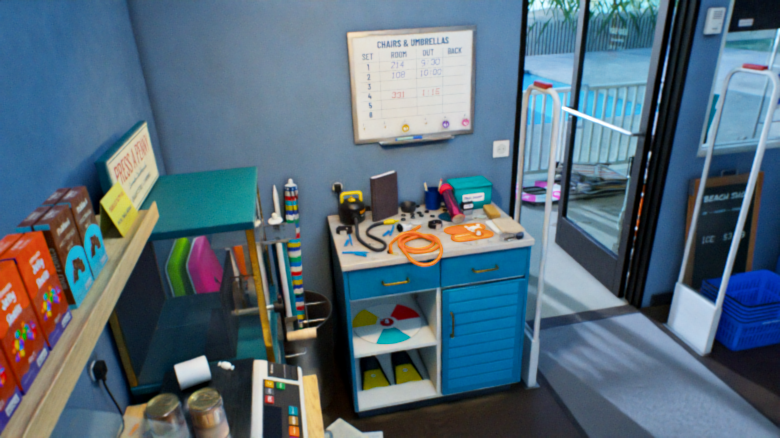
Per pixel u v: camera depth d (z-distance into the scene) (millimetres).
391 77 2377
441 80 2430
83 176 1398
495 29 2397
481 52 2427
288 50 2251
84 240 920
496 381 2556
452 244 2232
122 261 973
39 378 701
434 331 2428
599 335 3049
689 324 2939
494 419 2501
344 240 2317
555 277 3695
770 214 3205
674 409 2497
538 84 2188
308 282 2737
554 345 2983
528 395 2638
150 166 1655
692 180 2950
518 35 2430
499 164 2684
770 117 2308
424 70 2395
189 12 2115
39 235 761
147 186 1591
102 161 1248
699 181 2941
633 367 2783
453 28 2340
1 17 1076
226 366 1442
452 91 2462
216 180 1695
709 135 7441
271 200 2512
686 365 2778
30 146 1128
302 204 2553
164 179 1729
